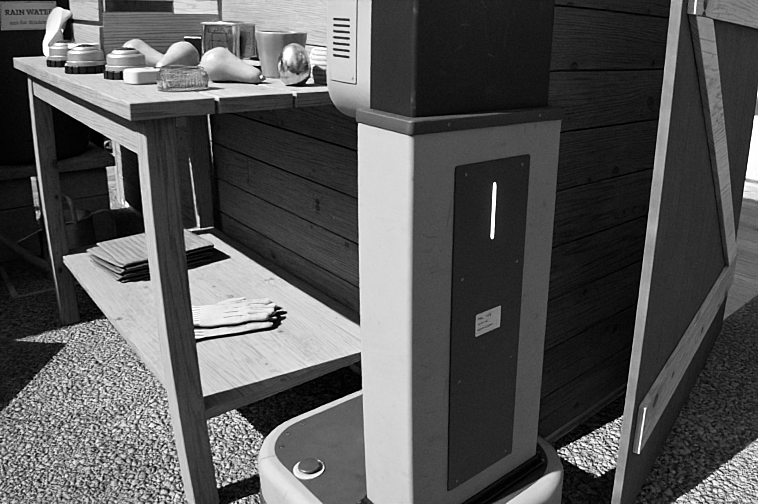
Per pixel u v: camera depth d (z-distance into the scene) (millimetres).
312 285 1732
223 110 993
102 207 2359
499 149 786
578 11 1174
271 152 1768
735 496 1288
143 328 1361
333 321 1485
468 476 877
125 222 2646
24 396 1382
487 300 827
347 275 1602
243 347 1330
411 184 693
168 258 998
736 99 1485
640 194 1497
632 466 1151
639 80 1389
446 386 805
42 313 1790
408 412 767
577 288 1381
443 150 717
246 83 1177
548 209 887
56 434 1272
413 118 688
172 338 1028
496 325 851
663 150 956
